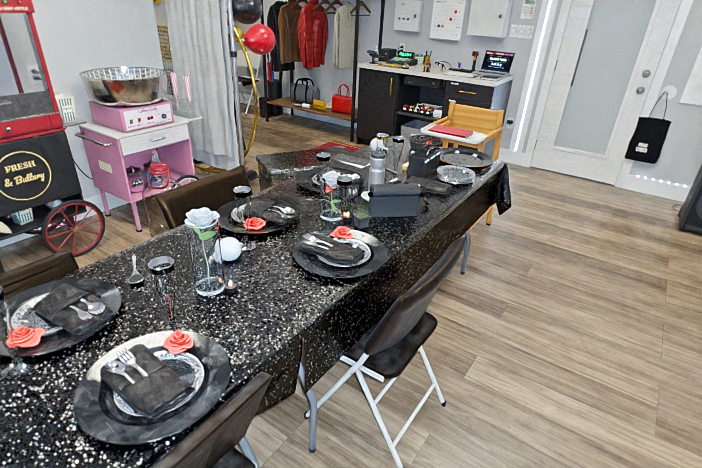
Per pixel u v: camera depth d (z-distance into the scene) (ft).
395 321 4.269
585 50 13.294
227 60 10.408
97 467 2.746
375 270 4.718
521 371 6.915
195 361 3.473
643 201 13.167
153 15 10.705
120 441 2.836
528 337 7.622
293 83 19.021
